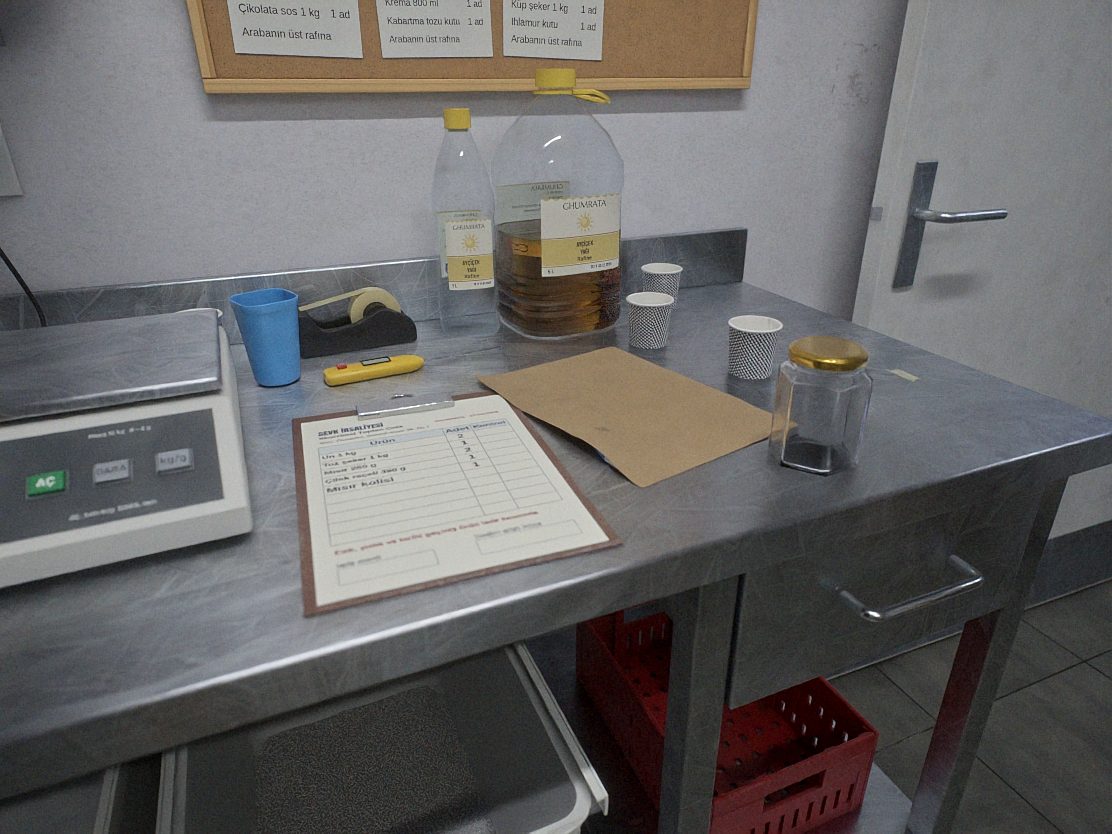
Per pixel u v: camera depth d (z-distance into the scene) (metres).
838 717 1.058
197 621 0.465
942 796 0.955
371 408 0.738
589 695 1.241
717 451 0.673
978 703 0.884
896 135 1.104
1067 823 1.298
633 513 0.578
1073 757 1.423
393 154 0.964
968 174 1.170
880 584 0.695
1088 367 1.503
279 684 0.436
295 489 0.615
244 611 0.473
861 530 0.607
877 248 1.173
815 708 1.105
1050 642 1.710
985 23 1.068
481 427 0.715
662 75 1.053
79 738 0.398
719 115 1.132
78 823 0.948
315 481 0.620
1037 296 1.354
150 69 0.826
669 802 0.738
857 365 0.593
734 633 0.646
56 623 0.465
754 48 1.112
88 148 0.832
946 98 1.094
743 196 1.208
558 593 0.498
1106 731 1.479
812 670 0.706
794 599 0.650
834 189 1.277
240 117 0.879
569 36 0.978
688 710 0.663
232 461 0.551
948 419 0.735
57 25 0.781
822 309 1.377
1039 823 1.298
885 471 0.638
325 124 0.918
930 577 0.725
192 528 0.517
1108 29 1.162
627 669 1.298
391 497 0.595
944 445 0.683
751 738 1.155
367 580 0.496
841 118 1.225
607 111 1.058
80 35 0.791
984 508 0.715
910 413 0.749
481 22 0.928
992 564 0.763
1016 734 1.472
